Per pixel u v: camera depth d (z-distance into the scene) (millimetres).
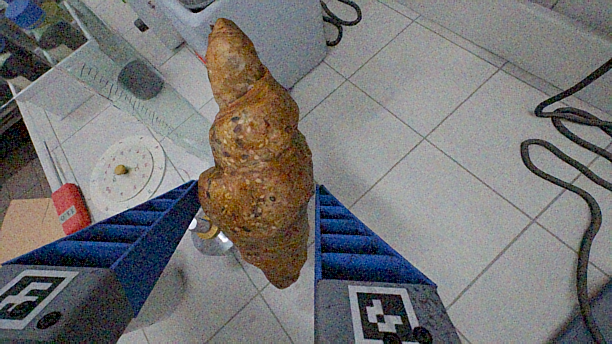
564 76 321
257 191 114
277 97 112
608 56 277
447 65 381
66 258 100
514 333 264
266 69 117
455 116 352
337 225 114
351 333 68
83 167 453
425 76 382
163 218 113
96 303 79
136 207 120
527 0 306
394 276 96
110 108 490
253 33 298
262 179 113
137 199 405
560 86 333
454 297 284
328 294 78
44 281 81
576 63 303
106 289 83
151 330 336
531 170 307
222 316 324
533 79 348
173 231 122
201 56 394
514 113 338
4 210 1648
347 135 375
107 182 424
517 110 339
